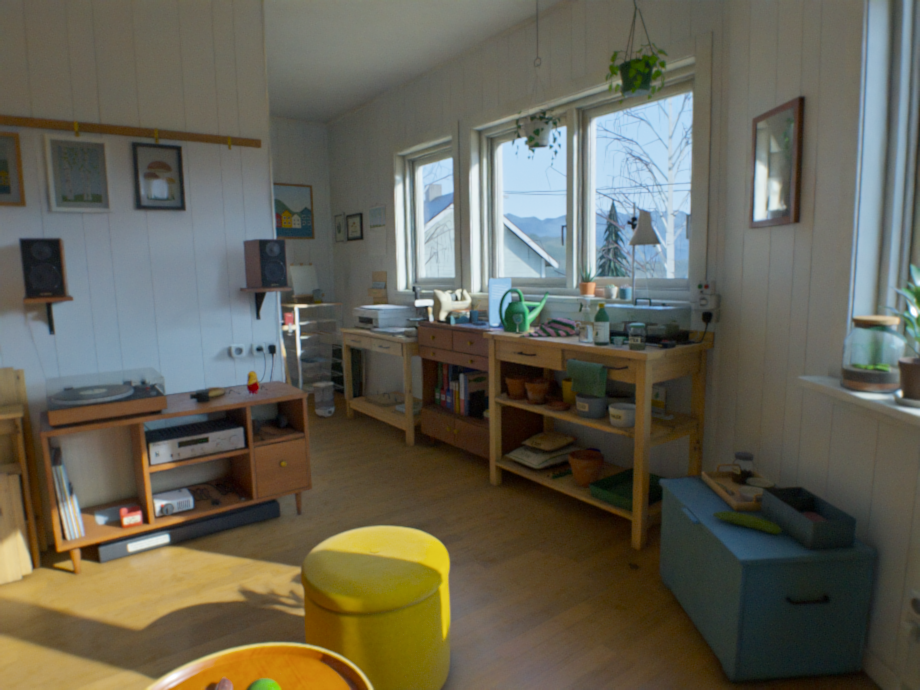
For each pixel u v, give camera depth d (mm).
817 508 1722
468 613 1989
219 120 2774
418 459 3622
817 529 1556
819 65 1789
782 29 1980
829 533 1560
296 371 5628
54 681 1651
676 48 2540
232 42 2769
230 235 2863
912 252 1601
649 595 2069
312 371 5439
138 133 2557
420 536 1718
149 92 2580
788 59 1954
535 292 3561
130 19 2501
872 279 1663
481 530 2624
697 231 2556
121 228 2572
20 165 2299
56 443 2475
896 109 1572
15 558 2218
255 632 1895
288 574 2265
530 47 3279
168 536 2502
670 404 2775
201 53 2692
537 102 3263
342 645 1453
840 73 1693
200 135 2714
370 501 2977
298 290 5238
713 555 1716
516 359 2908
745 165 2275
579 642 1817
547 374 3332
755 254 2223
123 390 2365
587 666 1704
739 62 2287
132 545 2416
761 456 2211
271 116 5215
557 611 1988
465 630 1894
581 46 2984
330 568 1537
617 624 1905
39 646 1812
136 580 2223
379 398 4511
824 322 1815
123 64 2506
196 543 2533
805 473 1930
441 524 2694
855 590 1566
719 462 2567
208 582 2208
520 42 3339
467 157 3828
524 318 3061
